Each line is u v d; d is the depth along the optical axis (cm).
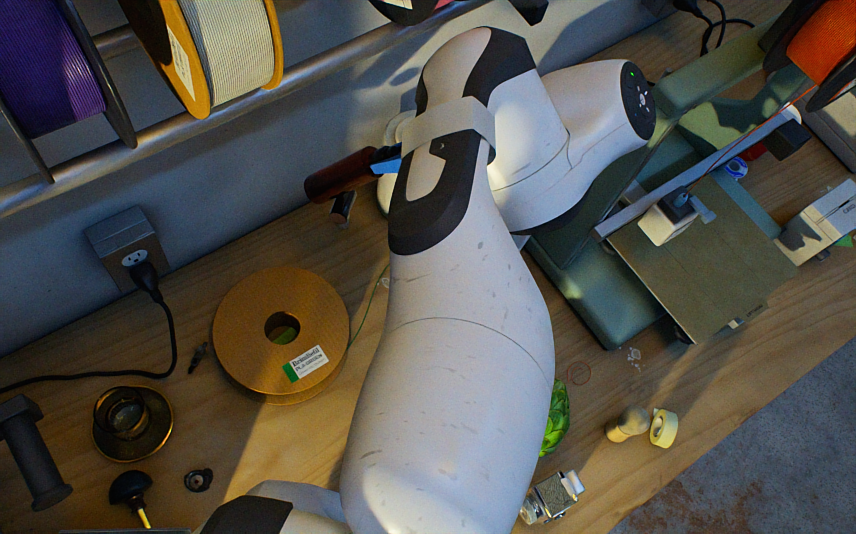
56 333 110.6
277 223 122.8
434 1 61.1
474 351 39.0
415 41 105.0
